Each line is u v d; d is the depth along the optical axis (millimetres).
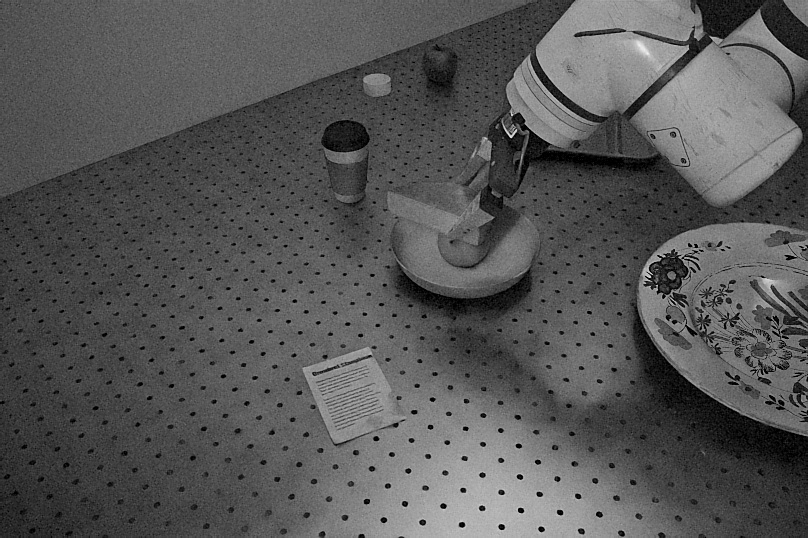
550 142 691
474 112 1231
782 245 882
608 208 1006
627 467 680
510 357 793
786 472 671
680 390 751
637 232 963
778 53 650
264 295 880
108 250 955
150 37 1089
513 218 946
